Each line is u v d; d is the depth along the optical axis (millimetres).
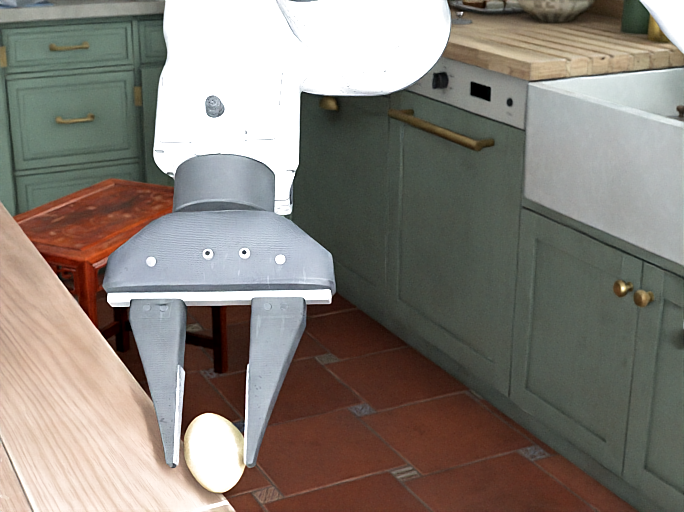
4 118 3334
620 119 2073
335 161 3291
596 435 2349
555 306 2417
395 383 2939
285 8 633
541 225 2406
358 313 3396
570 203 2250
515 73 2367
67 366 885
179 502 697
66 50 3380
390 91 698
